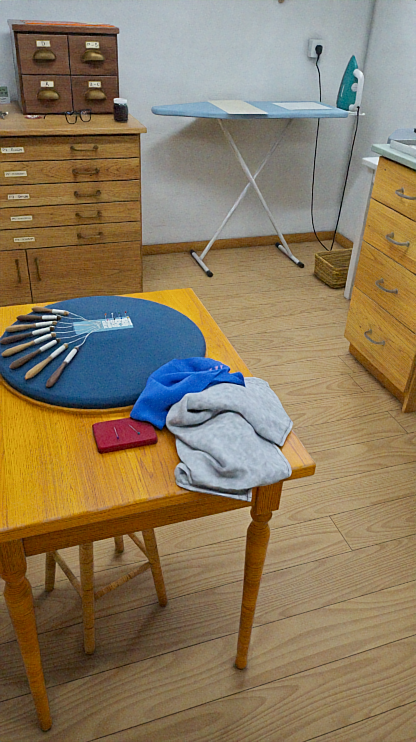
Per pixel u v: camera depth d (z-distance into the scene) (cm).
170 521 100.4
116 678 134.1
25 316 123.2
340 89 310.6
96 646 140.4
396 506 184.2
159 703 129.9
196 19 291.8
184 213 344.4
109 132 239.0
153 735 124.2
